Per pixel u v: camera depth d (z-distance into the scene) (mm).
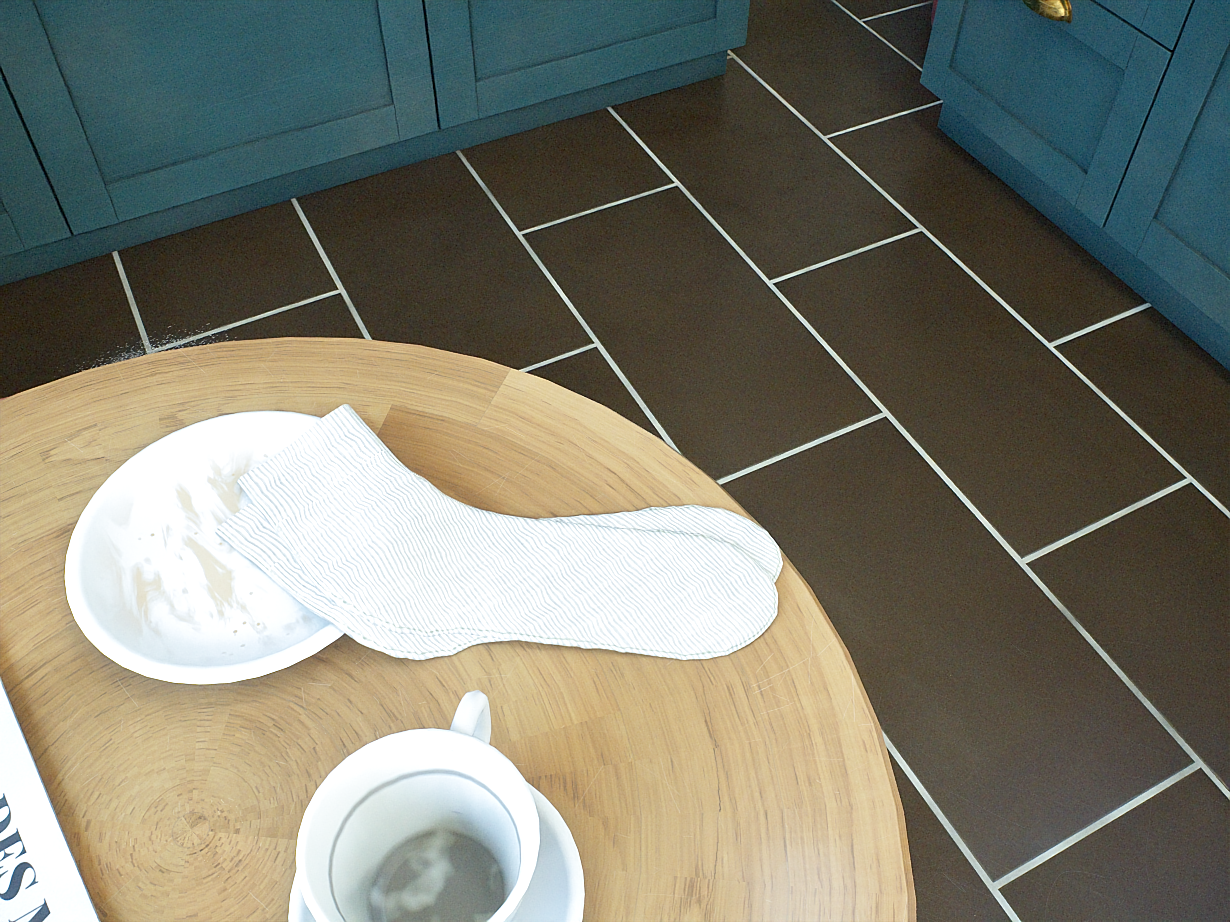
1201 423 1620
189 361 649
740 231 1892
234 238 1878
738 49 2262
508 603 536
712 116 2110
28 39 1522
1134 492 1538
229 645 521
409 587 529
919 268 1835
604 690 515
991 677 1356
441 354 653
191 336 1728
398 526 544
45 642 529
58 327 1740
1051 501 1528
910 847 1222
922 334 1736
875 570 1455
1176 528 1499
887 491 1538
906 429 1611
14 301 1778
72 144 1651
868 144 2055
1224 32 1429
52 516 577
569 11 1900
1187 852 1217
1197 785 1266
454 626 527
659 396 1650
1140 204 1653
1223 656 1374
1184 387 1666
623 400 1644
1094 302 1785
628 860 465
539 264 1839
